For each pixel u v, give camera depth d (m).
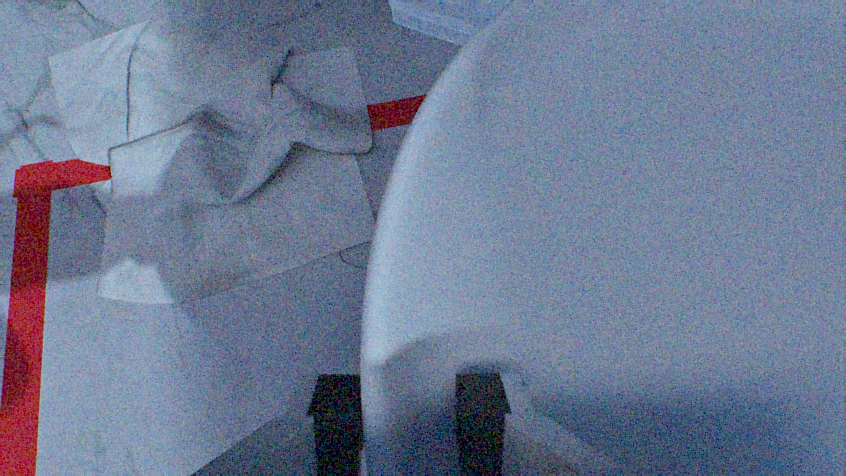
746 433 0.125
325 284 0.403
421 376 0.116
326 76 0.475
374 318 0.108
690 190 0.155
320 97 0.466
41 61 0.487
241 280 0.404
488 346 0.125
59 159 0.447
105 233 0.404
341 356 0.383
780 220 0.155
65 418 0.369
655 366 0.129
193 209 0.407
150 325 0.393
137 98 0.442
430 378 0.117
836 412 0.130
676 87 0.174
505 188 0.146
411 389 0.112
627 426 0.121
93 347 0.387
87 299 0.401
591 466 0.083
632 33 0.182
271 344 0.386
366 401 0.101
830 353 0.138
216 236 0.418
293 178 0.435
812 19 0.200
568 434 0.092
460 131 0.145
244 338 0.388
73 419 0.368
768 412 0.128
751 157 0.165
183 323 0.393
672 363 0.130
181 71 0.476
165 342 0.388
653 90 0.172
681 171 0.158
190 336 0.389
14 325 0.394
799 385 0.132
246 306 0.397
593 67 0.172
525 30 0.161
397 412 0.104
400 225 0.121
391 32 0.495
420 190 0.130
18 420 0.368
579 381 0.125
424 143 0.131
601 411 0.122
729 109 0.173
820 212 0.159
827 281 0.148
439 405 0.116
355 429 0.099
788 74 0.185
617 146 0.159
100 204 0.431
